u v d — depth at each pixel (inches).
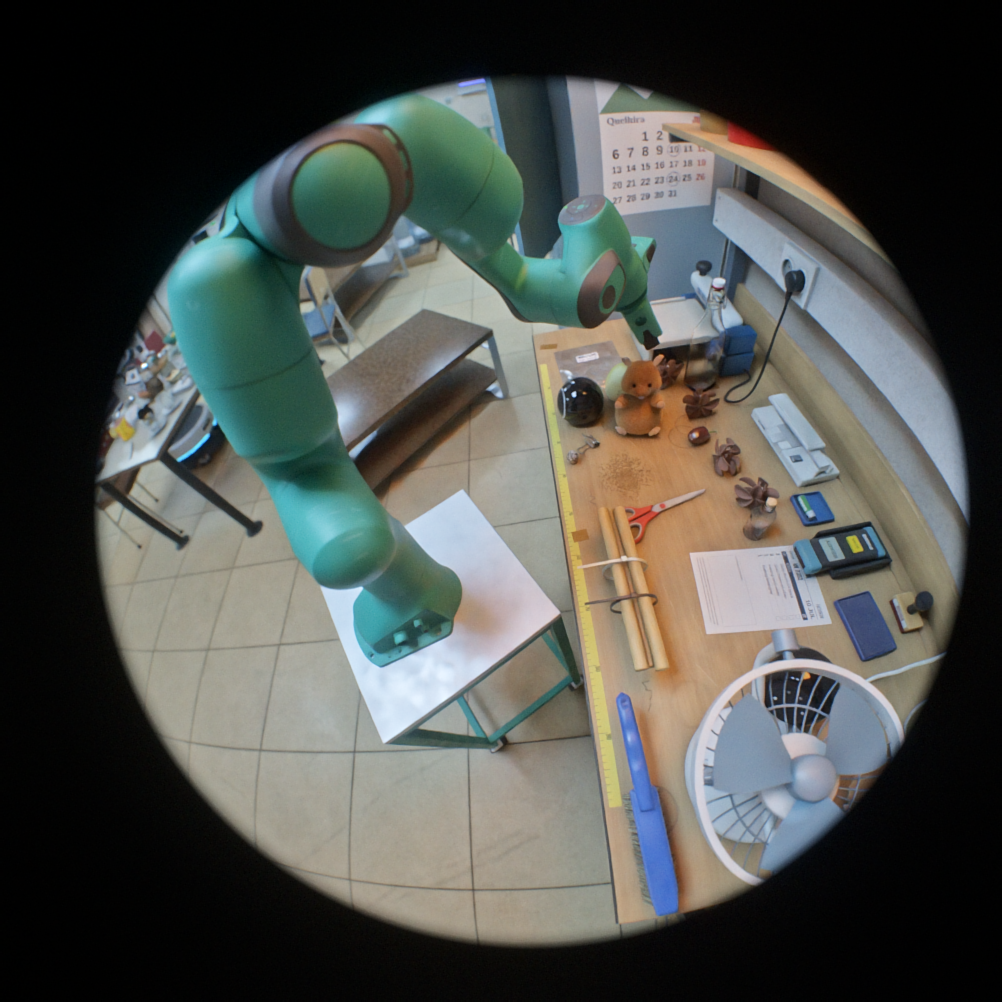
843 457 28.14
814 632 22.21
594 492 30.82
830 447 29.45
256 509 84.96
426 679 25.51
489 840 44.62
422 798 48.49
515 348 102.20
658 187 35.26
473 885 41.76
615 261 19.71
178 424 60.58
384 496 80.12
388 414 68.24
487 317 114.01
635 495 30.02
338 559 14.64
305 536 14.75
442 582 26.32
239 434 12.37
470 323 80.23
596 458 32.74
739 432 31.81
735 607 24.00
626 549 23.89
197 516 87.75
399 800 48.66
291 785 51.16
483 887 41.45
